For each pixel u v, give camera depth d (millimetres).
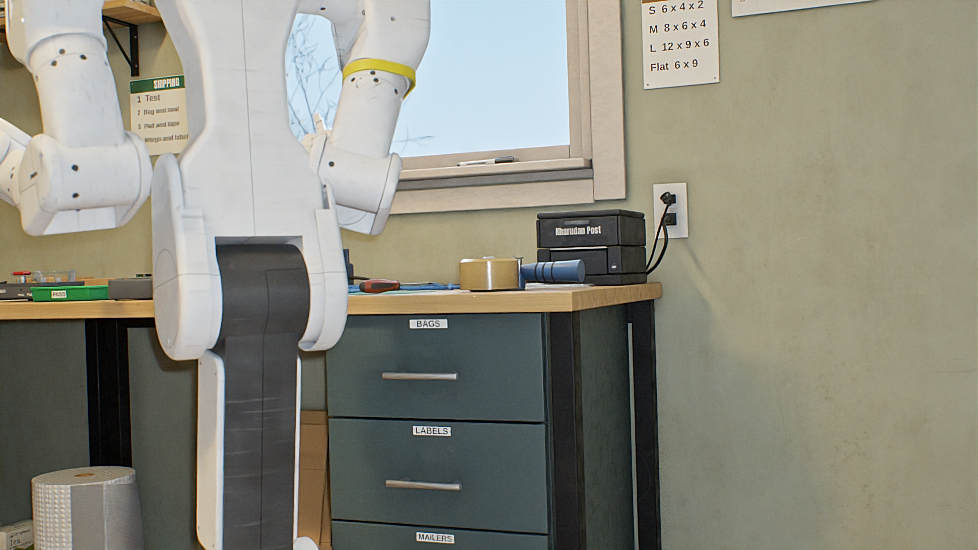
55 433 2880
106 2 2569
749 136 2162
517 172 2333
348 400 1847
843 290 2099
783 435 2148
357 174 1419
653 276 2243
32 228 1261
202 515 1423
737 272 2177
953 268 2022
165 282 1340
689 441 2221
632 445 2268
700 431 2212
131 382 2778
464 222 2407
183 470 2719
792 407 2140
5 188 1395
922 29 2034
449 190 2402
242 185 1356
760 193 2156
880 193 2069
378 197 1431
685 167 2213
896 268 2061
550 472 1729
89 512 2289
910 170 2047
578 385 1712
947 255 2025
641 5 2239
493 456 1745
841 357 2103
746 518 2180
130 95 2756
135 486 2403
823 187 2109
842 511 2108
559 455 1706
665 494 2243
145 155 1261
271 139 1384
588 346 1933
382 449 1824
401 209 2449
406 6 1475
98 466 2502
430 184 2437
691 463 2221
